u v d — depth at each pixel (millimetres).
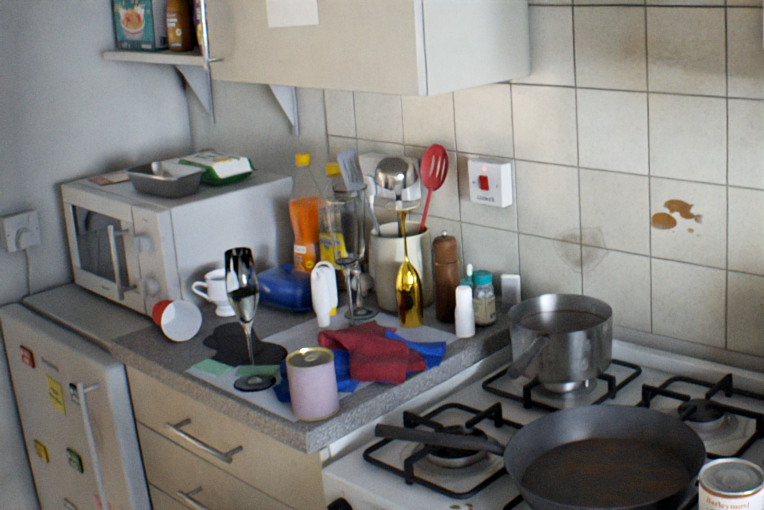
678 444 1247
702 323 1586
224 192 1949
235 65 1770
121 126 2276
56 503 1994
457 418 1465
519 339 1505
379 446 1354
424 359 1545
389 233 1876
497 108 1782
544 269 1775
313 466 1362
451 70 1542
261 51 1714
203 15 1743
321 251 1912
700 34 1507
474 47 1587
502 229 1825
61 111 2137
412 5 1464
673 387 1550
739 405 1473
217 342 1640
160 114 2369
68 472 1902
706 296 1574
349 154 1842
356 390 1459
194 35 2183
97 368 1696
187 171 1989
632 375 1568
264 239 2027
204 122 2398
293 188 2208
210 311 1809
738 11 1461
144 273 1876
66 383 1807
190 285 1871
